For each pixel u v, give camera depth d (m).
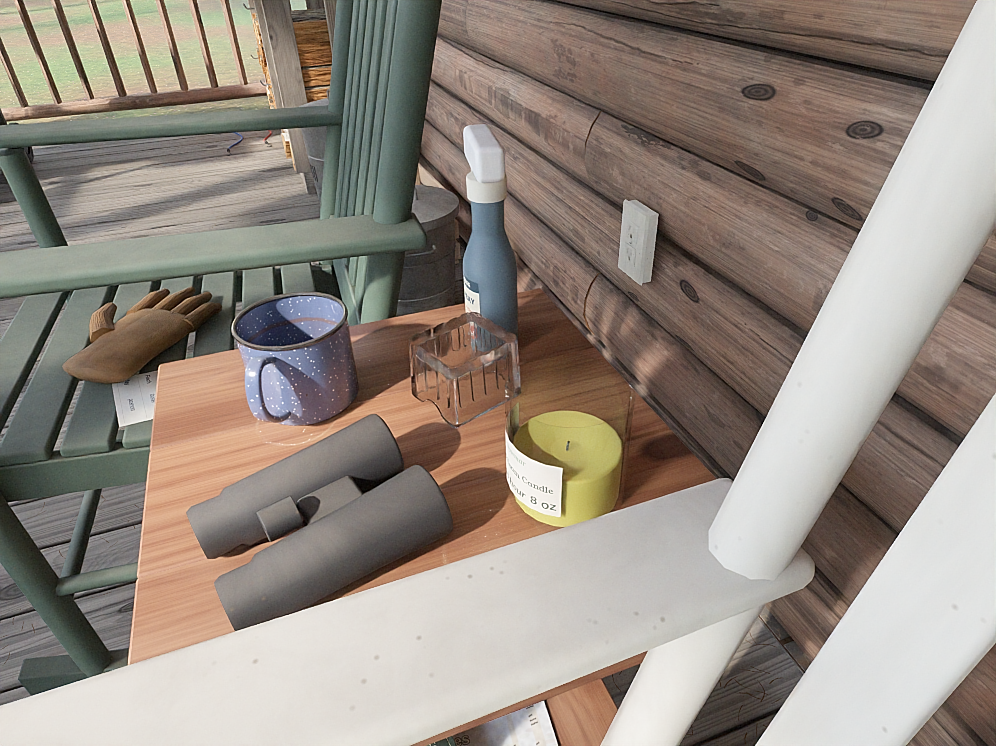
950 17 0.546
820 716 0.279
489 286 0.574
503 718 0.705
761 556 0.292
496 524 0.452
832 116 0.686
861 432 0.259
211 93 3.586
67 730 0.241
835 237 0.736
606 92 1.095
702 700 0.349
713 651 0.325
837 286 0.251
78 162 3.080
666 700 0.350
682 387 1.082
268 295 1.042
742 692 0.912
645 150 1.047
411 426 0.542
